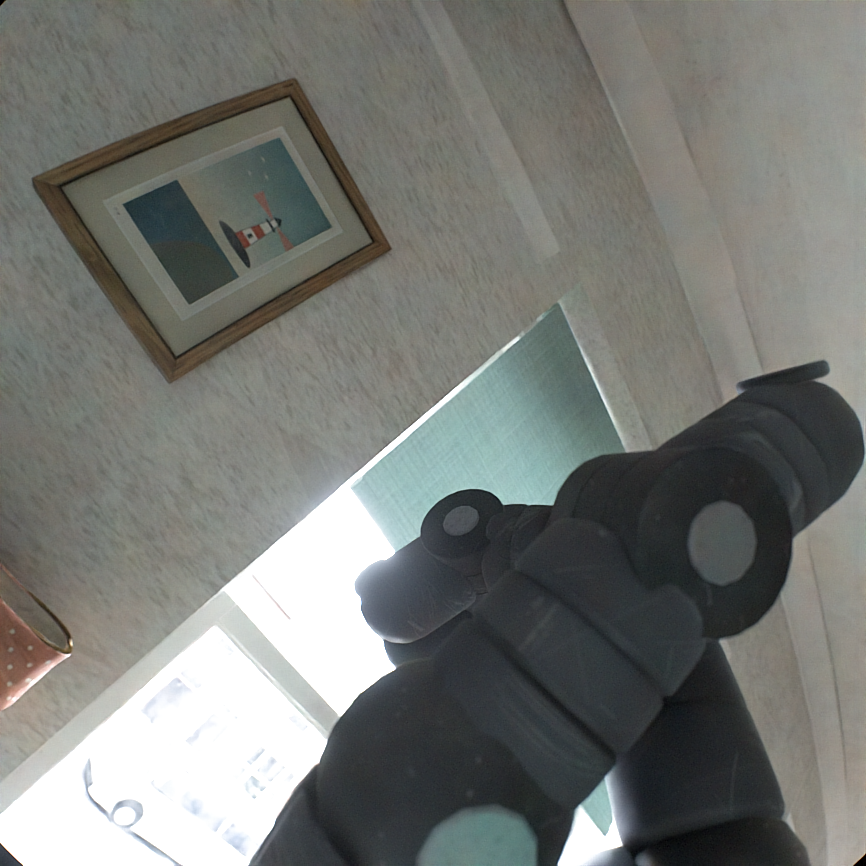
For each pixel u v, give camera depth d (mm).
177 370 482
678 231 1037
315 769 61
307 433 581
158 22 481
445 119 701
